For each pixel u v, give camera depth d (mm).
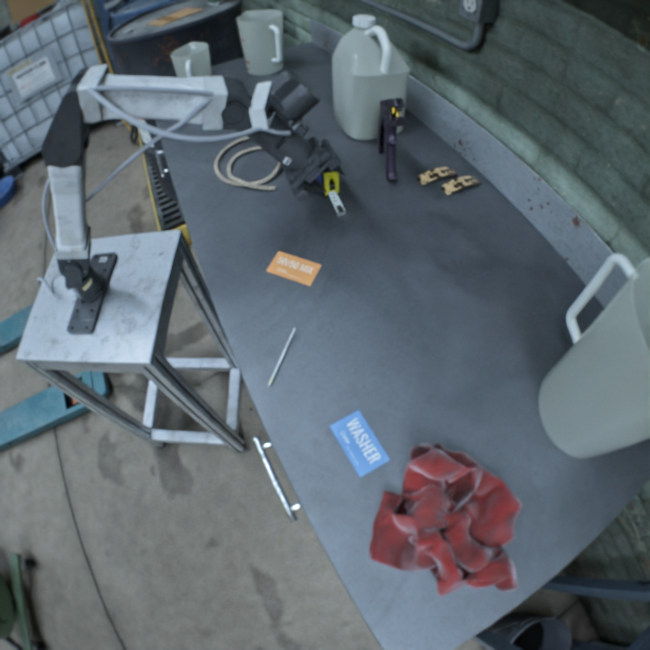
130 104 419
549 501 438
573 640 820
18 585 825
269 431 500
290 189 742
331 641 965
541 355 554
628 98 407
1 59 1513
